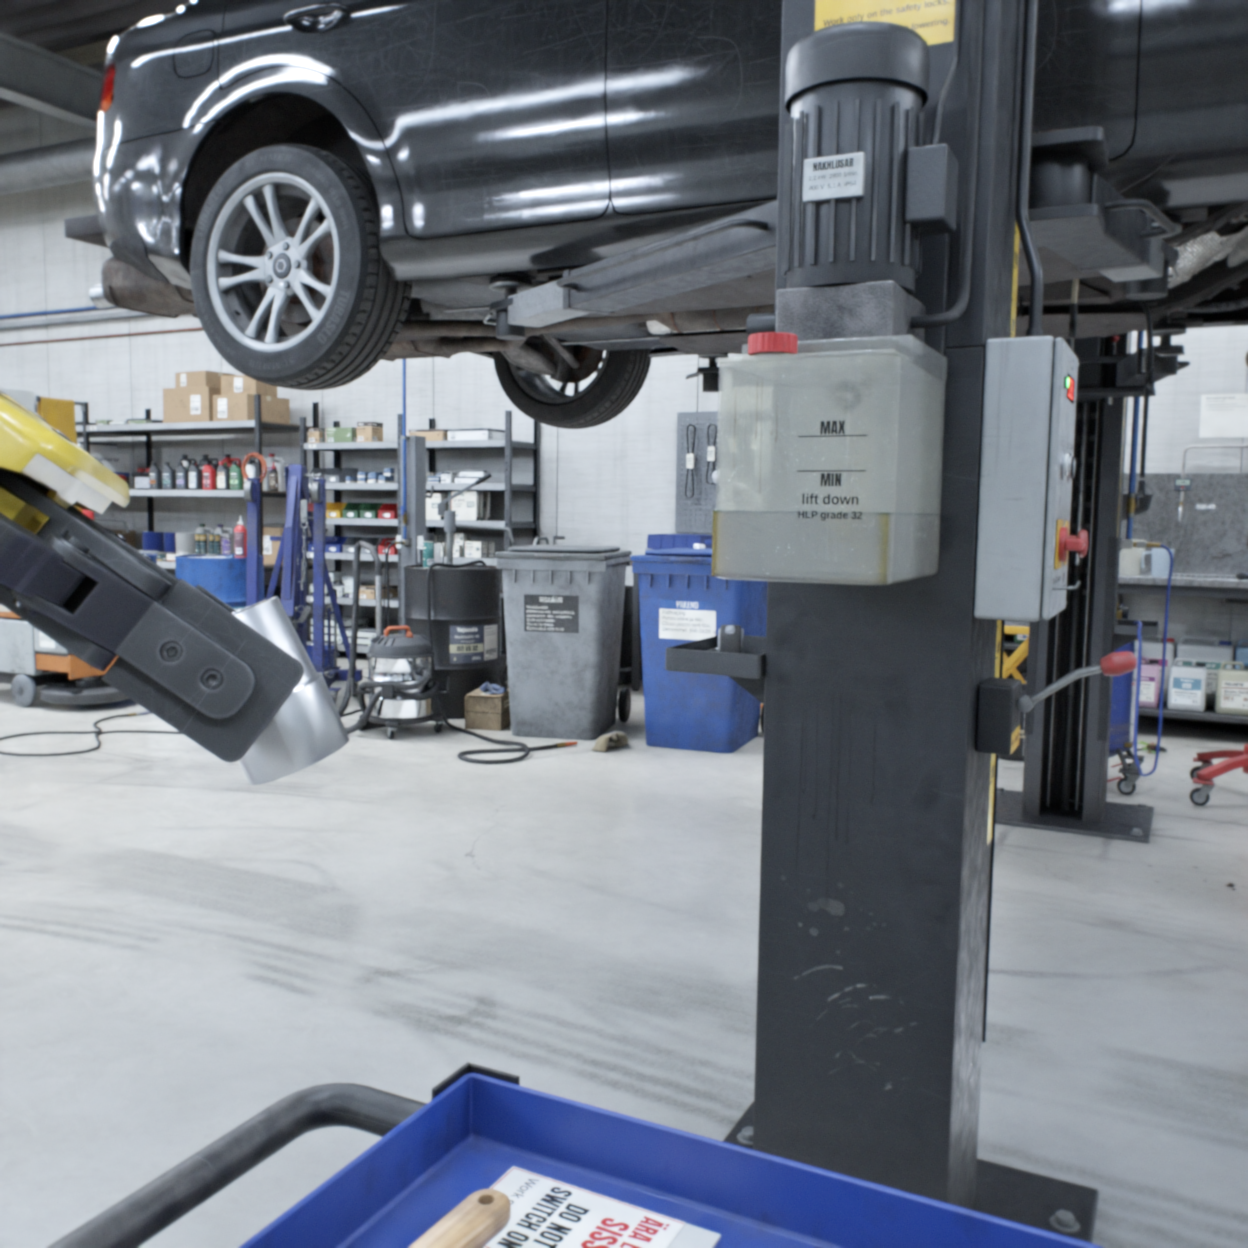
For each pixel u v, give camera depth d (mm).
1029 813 4634
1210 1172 2143
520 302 2952
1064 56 2265
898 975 1664
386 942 3221
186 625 288
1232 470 6686
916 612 1611
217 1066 2495
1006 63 1575
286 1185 2060
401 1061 2529
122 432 10198
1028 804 4633
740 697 5861
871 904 1674
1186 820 4652
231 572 7607
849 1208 588
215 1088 2400
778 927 1742
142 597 283
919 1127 1668
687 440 8136
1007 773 5460
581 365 4736
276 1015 2749
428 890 3666
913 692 1622
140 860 3933
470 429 8547
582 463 8608
